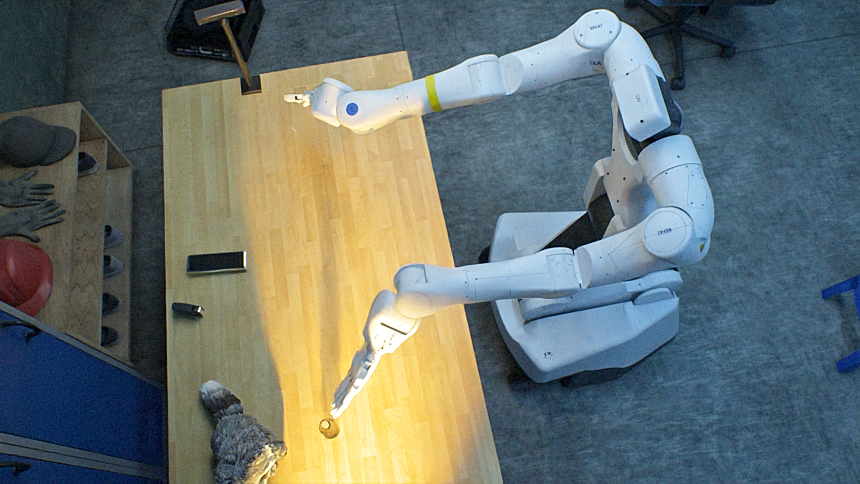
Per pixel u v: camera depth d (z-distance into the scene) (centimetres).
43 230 202.2
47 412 149.2
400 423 149.4
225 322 160.4
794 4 296.4
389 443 147.5
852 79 277.9
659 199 117.2
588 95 276.7
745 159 261.9
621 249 121.5
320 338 158.3
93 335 208.9
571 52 133.0
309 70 193.4
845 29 289.6
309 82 191.5
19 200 205.8
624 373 219.2
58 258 198.1
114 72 286.4
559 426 218.8
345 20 296.9
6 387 135.8
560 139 267.5
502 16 296.3
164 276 244.6
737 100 274.3
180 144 183.0
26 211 204.1
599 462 213.7
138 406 198.2
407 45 290.1
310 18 297.8
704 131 268.0
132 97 280.4
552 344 192.3
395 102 142.8
